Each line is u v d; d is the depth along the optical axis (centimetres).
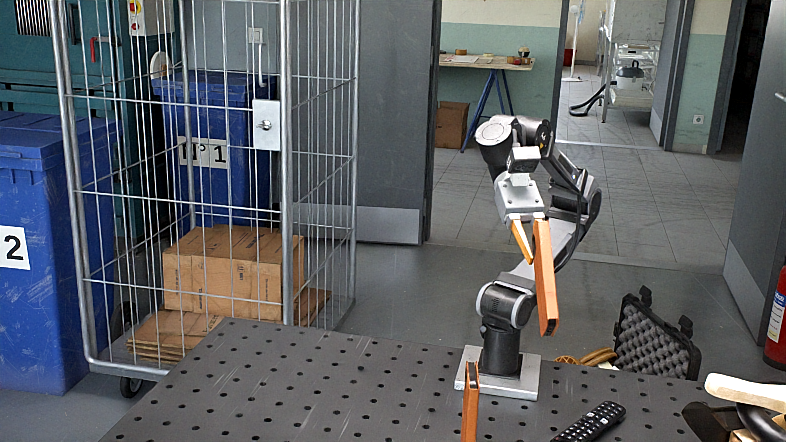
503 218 117.7
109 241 289.4
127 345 262.2
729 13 640.6
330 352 146.5
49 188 247.8
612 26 771.6
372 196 423.0
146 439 118.4
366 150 415.3
